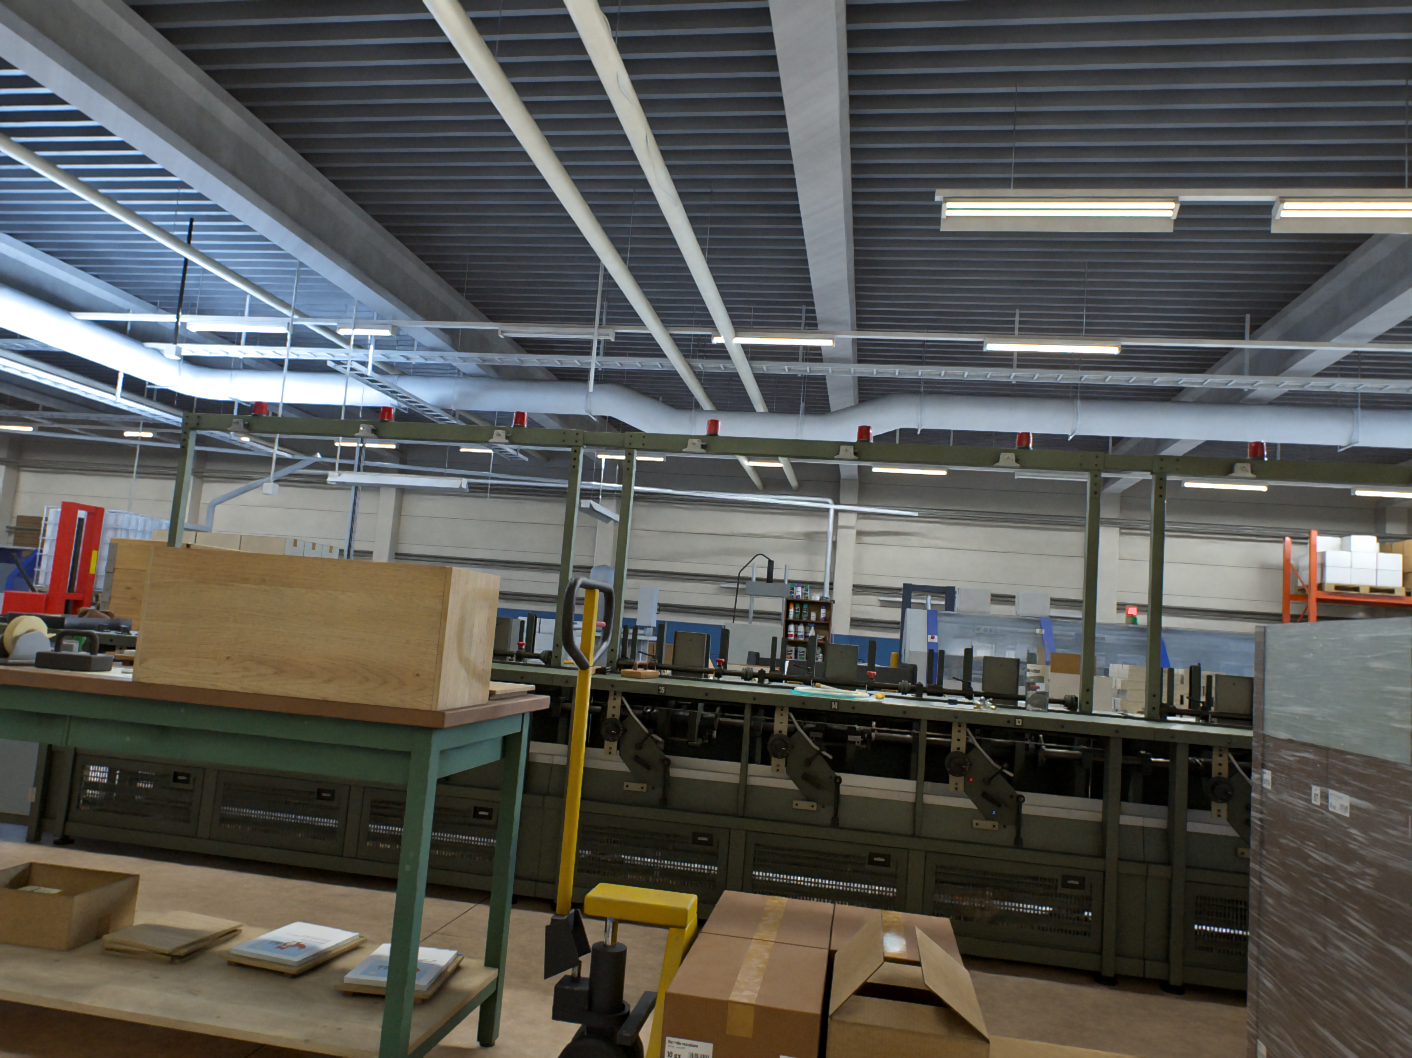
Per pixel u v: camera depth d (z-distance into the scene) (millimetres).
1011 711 3723
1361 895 1876
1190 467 3920
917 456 4107
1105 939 3394
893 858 3557
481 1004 2515
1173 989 3350
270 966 2349
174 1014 2089
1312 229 6278
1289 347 9039
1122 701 5650
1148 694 3853
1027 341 9371
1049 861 3463
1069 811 3536
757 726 4109
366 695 2037
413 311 10768
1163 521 3917
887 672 7349
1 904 2427
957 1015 1865
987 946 3465
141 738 2201
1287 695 2285
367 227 9748
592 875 3734
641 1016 2216
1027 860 3475
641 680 3833
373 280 9893
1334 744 2039
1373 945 1842
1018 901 3469
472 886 3802
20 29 5771
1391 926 1764
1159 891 3406
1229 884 3358
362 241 9848
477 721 2171
